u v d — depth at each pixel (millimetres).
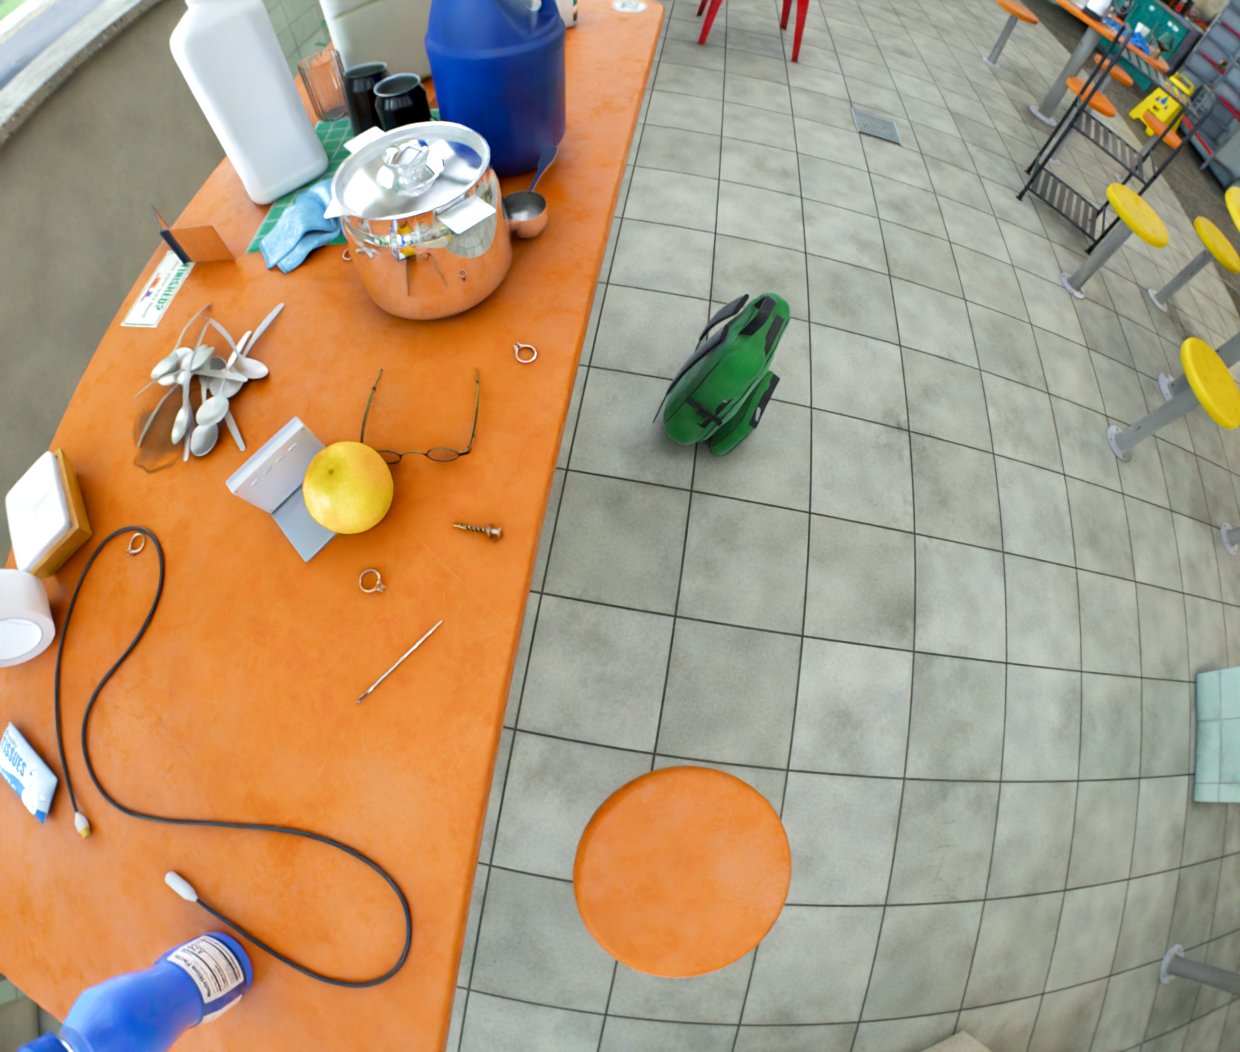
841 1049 863
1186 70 2119
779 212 1601
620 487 1278
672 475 1290
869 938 954
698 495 1275
